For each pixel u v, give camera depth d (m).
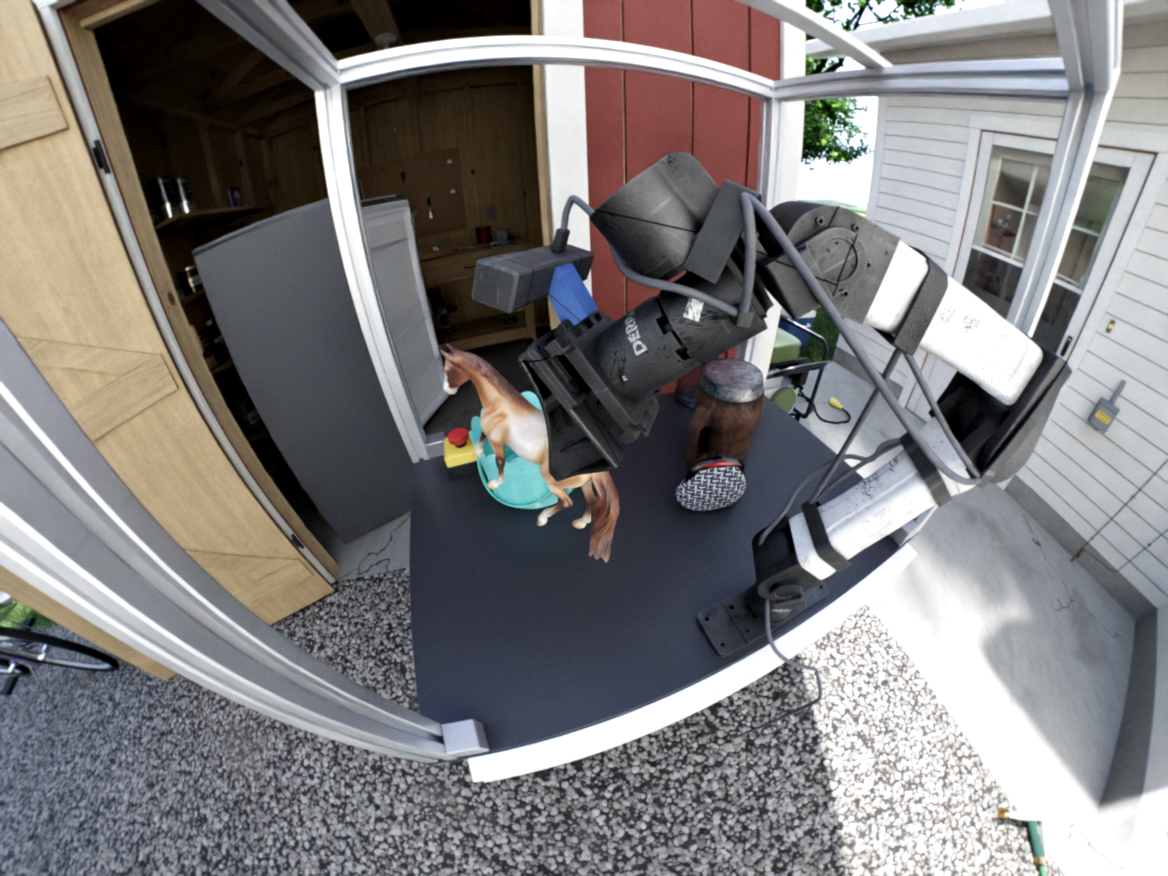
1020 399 0.160
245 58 0.687
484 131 2.146
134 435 0.451
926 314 0.156
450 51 0.301
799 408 2.136
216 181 1.007
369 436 1.220
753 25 0.528
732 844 0.534
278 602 0.965
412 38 1.038
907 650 0.892
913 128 1.263
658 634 0.419
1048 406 0.144
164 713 0.519
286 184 1.729
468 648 0.401
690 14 0.501
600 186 0.755
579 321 0.240
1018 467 0.184
